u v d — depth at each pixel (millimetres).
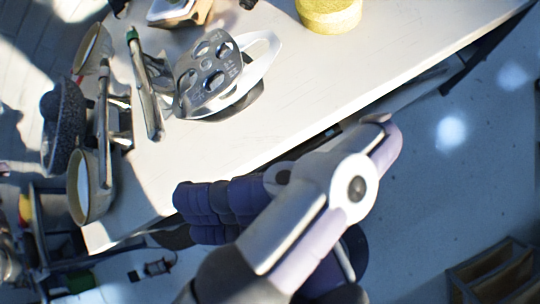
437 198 849
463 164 819
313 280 51
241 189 80
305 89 193
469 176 798
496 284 465
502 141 736
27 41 270
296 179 56
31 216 635
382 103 722
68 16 328
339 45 187
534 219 573
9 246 154
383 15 176
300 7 175
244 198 79
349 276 51
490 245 686
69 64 454
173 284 1279
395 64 168
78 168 250
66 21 335
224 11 241
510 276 439
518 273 420
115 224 267
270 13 217
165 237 1105
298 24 204
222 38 169
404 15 168
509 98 729
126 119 273
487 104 788
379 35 176
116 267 1545
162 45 273
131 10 345
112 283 1571
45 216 1128
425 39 160
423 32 161
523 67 681
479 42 739
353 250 912
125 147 259
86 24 381
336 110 182
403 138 945
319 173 52
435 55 156
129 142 260
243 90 181
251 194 79
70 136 242
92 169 214
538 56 615
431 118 905
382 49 173
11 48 233
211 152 217
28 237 604
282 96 199
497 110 761
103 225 281
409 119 944
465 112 838
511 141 711
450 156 850
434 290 764
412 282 819
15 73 297
